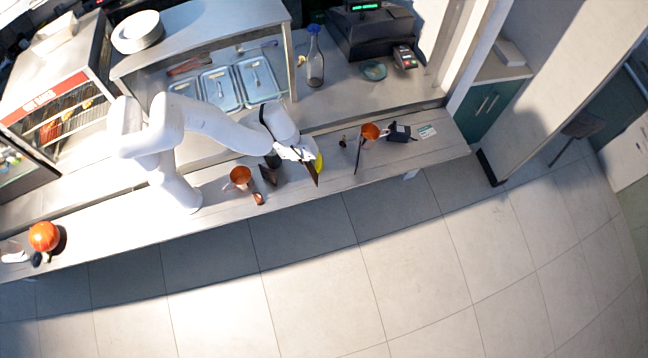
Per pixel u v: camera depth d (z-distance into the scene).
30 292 2.186
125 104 0.703
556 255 1.567
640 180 1.165
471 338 1.552
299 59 1.367
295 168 1.232
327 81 1.295
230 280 1.970
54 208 1.314
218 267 2.012
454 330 1.599
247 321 1.861
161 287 2.026
